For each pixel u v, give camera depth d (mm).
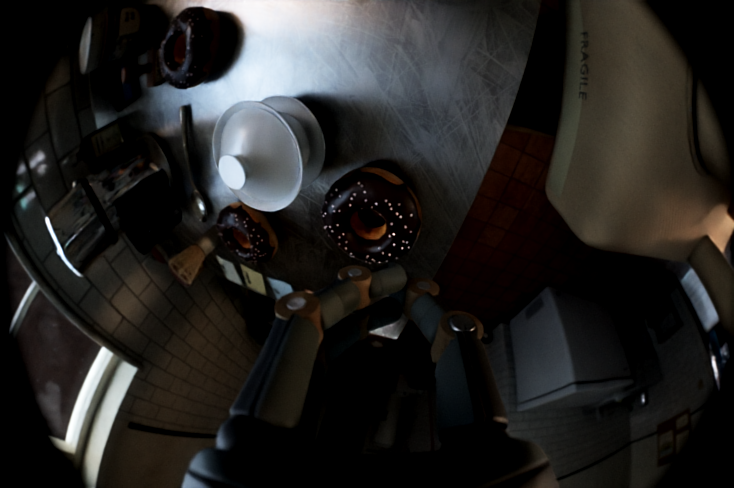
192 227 348
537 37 148
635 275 954
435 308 79
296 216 262
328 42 123
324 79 147
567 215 157
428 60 121
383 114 161
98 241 139
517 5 64
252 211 247
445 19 93
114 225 166
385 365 3121
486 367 51
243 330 1047
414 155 180
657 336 819
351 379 4376
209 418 722
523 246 1176
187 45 89
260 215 254
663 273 781
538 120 242
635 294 1057
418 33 107
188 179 261
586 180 121
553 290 1235
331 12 102
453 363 55
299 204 248
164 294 491
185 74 114
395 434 3059
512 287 1427
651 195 68
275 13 102
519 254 1223
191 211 313
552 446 851
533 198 962
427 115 153
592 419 929
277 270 357
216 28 95
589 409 1006
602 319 1078
